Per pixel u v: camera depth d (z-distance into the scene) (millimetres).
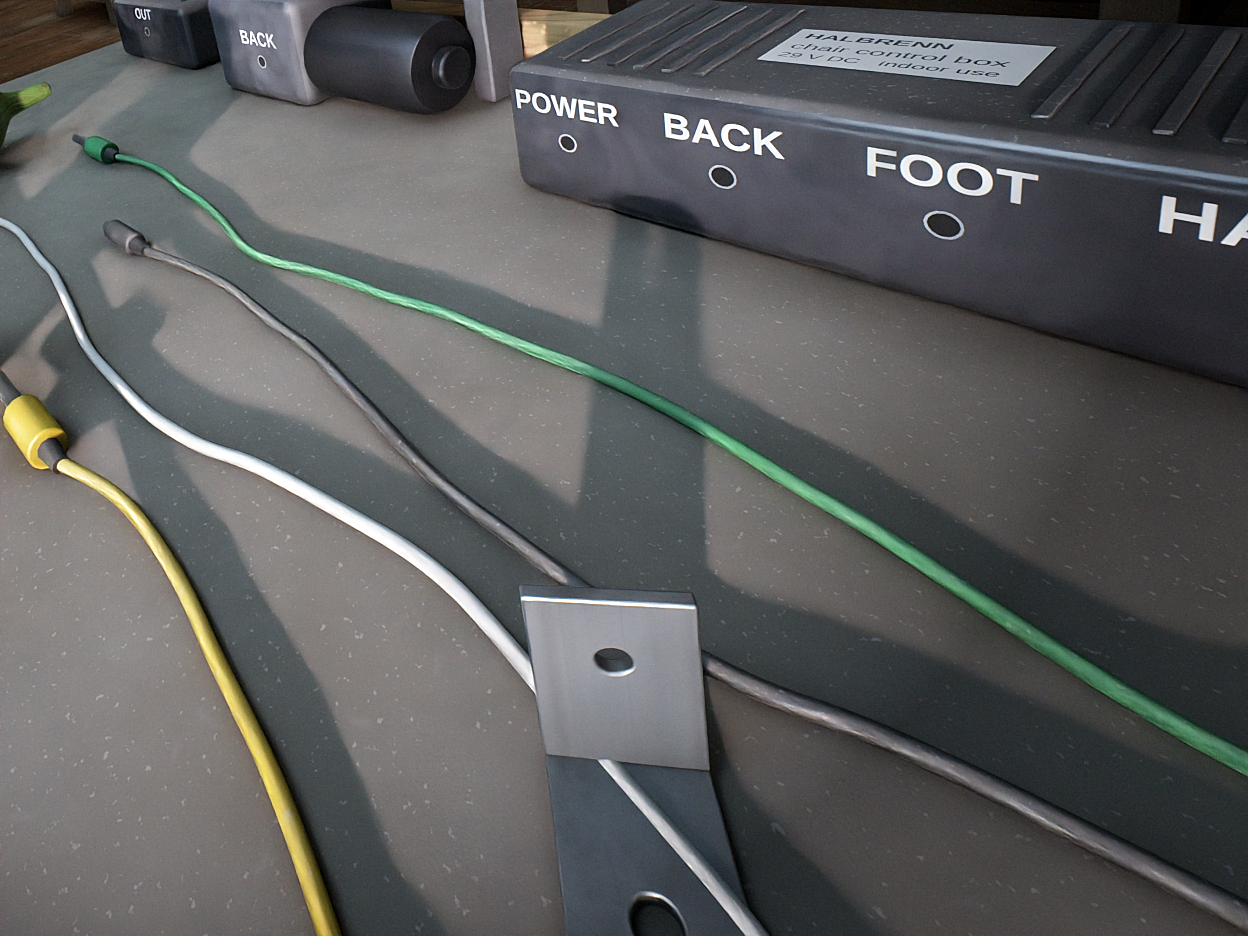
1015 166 216
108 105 627
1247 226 185
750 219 280
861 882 132
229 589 207
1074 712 146
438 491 221
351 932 139
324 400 264
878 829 137
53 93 695
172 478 247
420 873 145
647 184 309
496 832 148
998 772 141
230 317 320
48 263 390
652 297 277
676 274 286
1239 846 126
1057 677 152
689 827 140
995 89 240
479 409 246
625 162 314
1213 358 197
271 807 159
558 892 138
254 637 193
